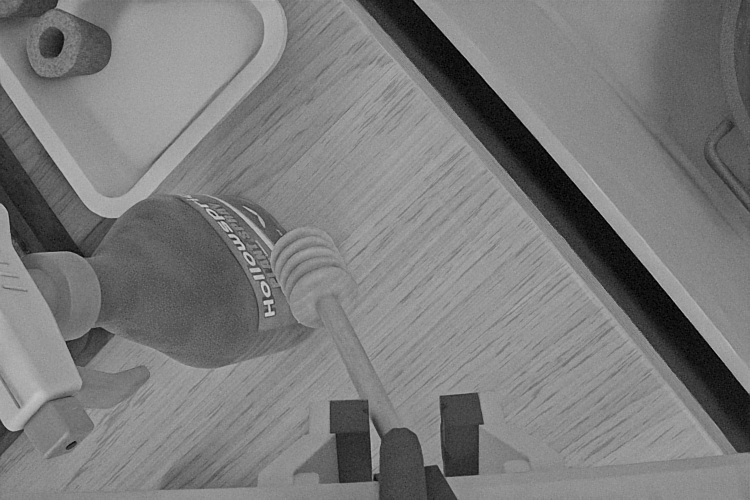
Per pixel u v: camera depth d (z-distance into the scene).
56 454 0.362
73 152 0.584
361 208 0.554
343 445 0.274
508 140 0.625
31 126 0.590
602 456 0.515
